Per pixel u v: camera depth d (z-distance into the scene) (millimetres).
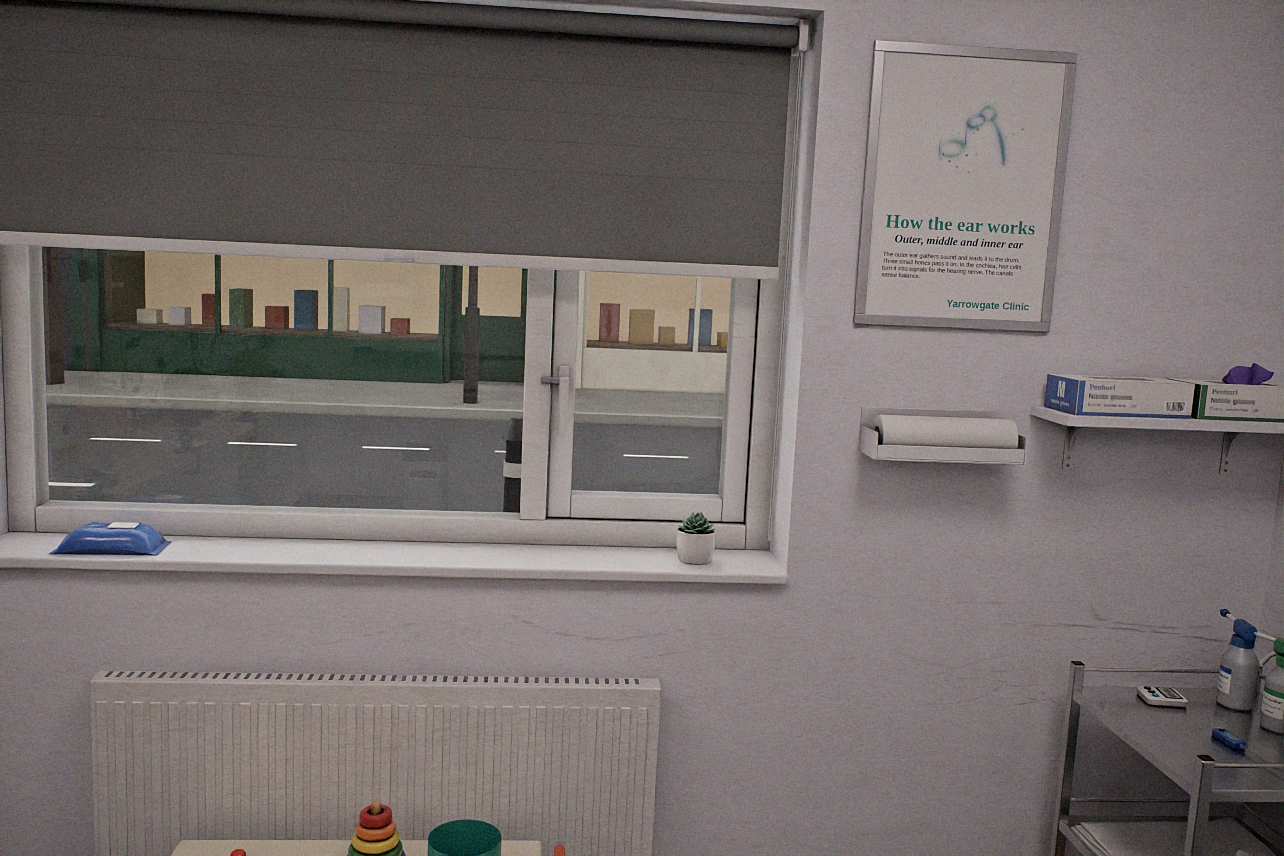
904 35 2079
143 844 2100
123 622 2122
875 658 2256
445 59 2117
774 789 2280
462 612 2172
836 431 2180
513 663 2196
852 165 2106
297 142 2114
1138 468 2241
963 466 2211
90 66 2067
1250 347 2223
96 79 2071
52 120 2073
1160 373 2216
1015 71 2097
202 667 2147
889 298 2142
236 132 2102
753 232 2207
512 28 2090
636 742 2150
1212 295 2201
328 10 2048
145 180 2100
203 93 2089
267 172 2116
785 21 2165
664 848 2279
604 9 2135
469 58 2120
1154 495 2253
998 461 2100
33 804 2159
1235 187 2172
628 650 2211
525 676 2202
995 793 2321
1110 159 2144
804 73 2205
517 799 2147
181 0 2025
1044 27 2097
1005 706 2294
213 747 2083
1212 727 2022
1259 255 2197
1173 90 2135
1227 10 2121
